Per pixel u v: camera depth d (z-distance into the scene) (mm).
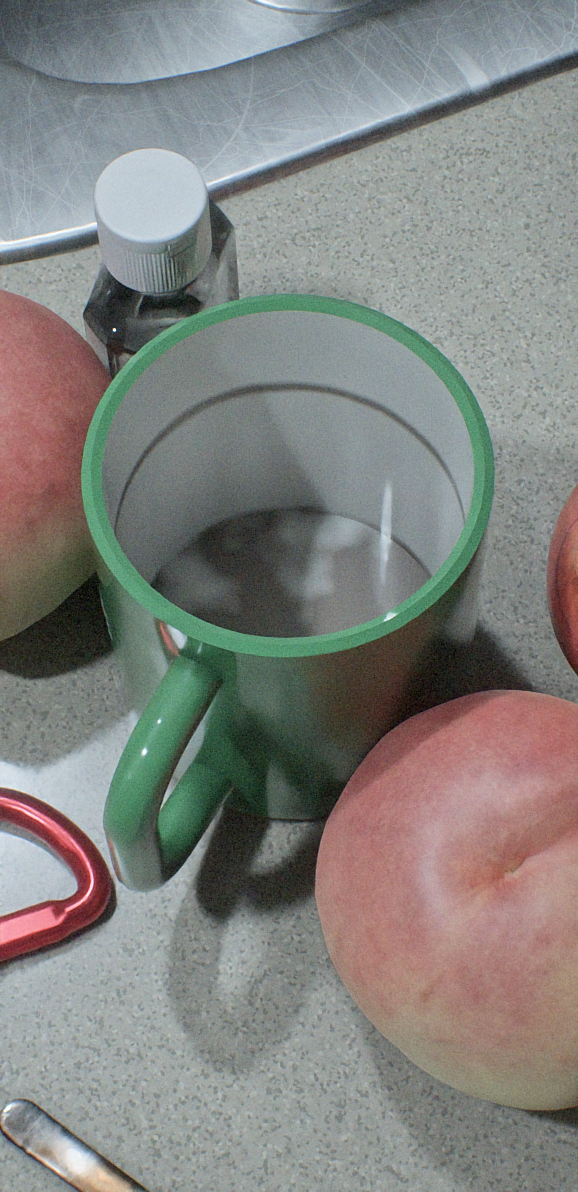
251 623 566
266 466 557
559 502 584
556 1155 519
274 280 612
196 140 625
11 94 632
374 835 479
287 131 626
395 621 467
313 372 519
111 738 561
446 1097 525
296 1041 530
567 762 475
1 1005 535
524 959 465
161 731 471
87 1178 516
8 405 514
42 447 515
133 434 505
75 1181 516
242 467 555
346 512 574
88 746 560
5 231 615
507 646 569
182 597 569
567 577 511
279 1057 529
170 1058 529
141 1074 528
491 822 472
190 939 540
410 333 493
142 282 533
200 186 524
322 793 534
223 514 572
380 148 628
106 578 484
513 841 472
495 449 591
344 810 492
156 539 555
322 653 465
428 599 469
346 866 484
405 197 622
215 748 517
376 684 487
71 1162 518
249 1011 533
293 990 535
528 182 623
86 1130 523
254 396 528
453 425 496
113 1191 513
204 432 533
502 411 595
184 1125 523
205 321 496
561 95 634
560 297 609
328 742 507
